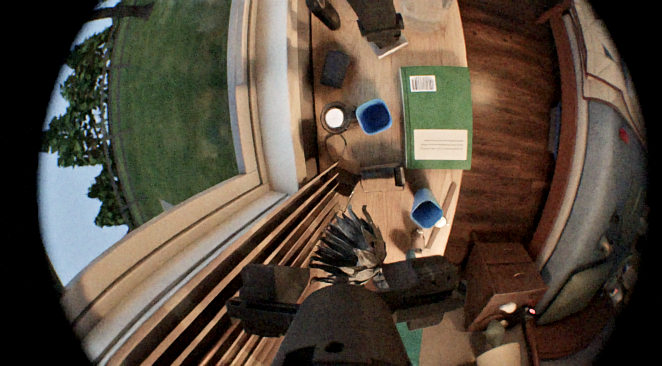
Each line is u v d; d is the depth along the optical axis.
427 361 0.656
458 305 0.092
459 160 0.367
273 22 0.263
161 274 0.148
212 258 0.204
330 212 0.400
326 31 0.370
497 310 0.625
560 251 0.504
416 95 0.348
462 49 0.293
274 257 0.235
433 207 0.421
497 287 0.642
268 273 0.116
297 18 0.326
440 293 0.104
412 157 0.402
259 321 0.093
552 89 0.565
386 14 0.168
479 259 0.895
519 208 0.953
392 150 0.444
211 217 0.265
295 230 0.267
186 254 0.195
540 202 0.866
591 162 0.306
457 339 0.733
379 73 0.382
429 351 0.713
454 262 1.282
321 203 0.383
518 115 0.763
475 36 0.678
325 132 0.480
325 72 0.368
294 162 0.369
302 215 0.329
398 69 0.364
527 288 0.554
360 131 0.451
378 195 0.500
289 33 0.274
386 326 0.059
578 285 0.303
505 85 0.731
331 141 0.485
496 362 0.370
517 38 0.548
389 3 0.138
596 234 0.279
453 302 0.092
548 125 0.677
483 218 1.083
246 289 0.109
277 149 0.370
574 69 0.266
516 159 0.864
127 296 0.091
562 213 0.548
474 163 0.987
